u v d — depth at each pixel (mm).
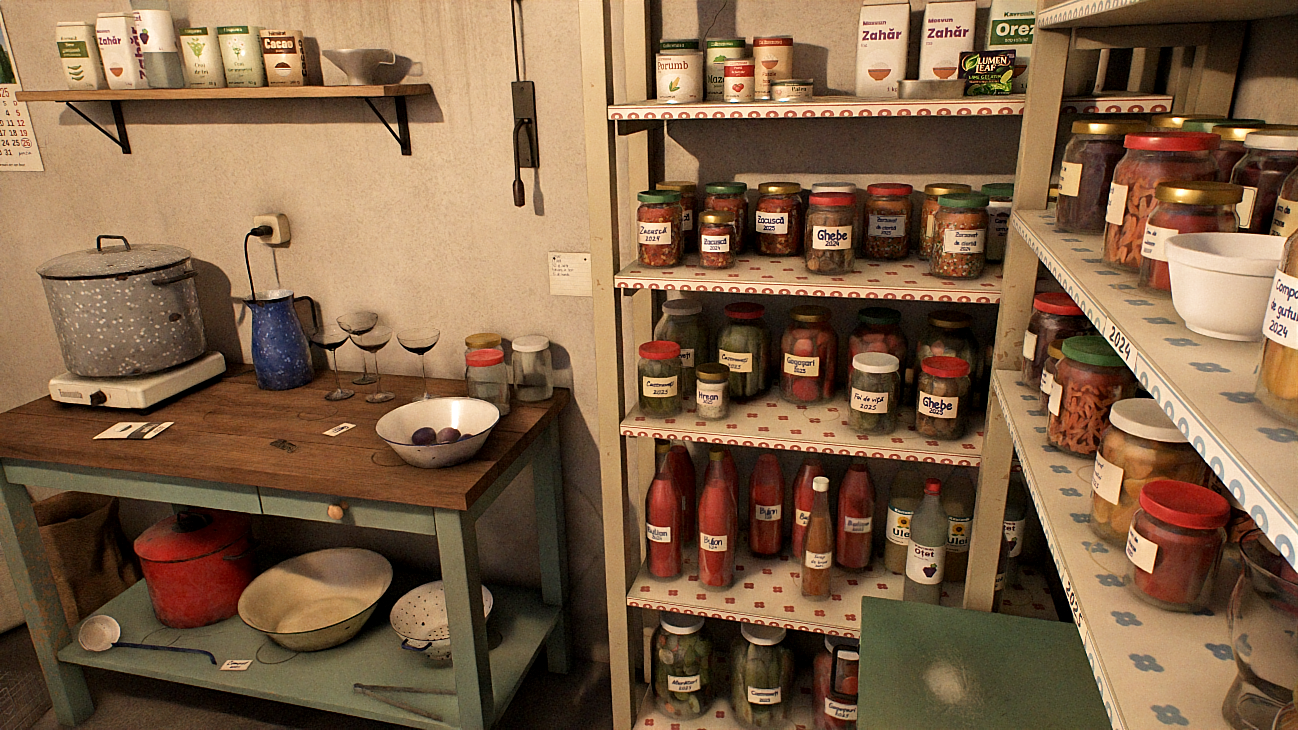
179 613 2056
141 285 1839
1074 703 1273
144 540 2064
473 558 1607
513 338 1989
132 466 1688
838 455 1872
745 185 1635
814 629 1666
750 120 1681
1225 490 833
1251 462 458
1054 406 1051
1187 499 739
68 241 2244
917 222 1662
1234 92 1165
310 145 1958
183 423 1836
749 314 1677
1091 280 845
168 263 1877
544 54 1745
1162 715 631
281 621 2089
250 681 1890
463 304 1994
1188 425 538
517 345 1864
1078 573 808
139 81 1914
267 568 2325
